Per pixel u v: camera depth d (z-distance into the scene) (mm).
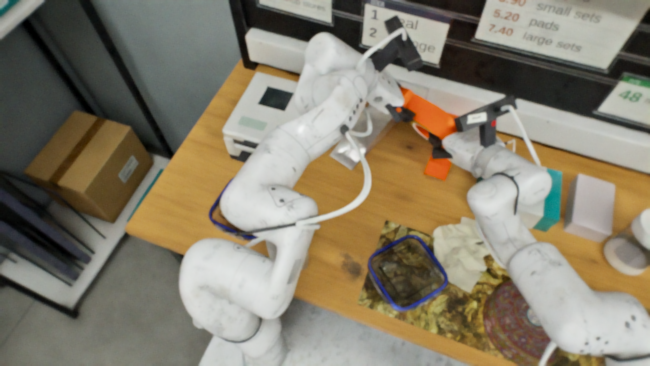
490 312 967
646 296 1051
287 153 679
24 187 1950
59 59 1917
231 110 1349
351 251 1110
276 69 1440
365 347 1163
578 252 1109
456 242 1117
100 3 1536
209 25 1424
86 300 1946
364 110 835
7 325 1890
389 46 852
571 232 1130
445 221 1154
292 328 1188
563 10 919
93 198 1866
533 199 802
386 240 1122
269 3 1195
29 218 1569
